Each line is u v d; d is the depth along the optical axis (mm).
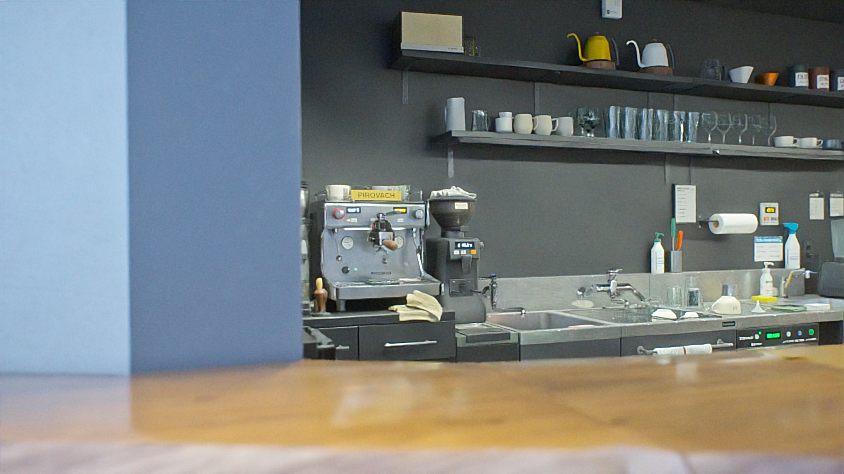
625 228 3134
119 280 1169
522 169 2932
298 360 1276
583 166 3047
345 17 2639
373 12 2681
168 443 768
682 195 3239
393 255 2398
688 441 757
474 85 2846
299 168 1275
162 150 1186
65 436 796
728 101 3361
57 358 1183
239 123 1234
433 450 737
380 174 2694
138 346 1173
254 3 1243
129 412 903
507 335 2228
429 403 937
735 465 709
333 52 2622
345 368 1190
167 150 1189
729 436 774
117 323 1170
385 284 2199
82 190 1175
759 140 3438
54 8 1178
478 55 2811
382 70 2696
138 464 756
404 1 2729
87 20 1171
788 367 1166
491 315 2754
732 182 3372
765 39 3450
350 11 2646
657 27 3197
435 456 733
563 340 2315
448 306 2385
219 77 1221
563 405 920
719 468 707
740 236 3393
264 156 1251
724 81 3077
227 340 1228
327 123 2614
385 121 2701
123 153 1166
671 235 3233
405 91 2726
